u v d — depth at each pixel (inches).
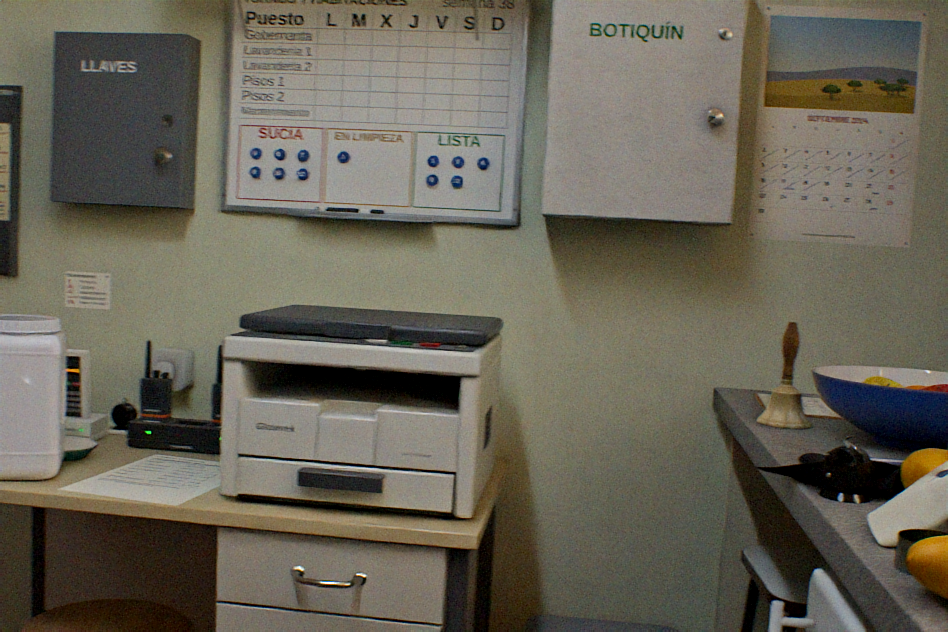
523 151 78.97
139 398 84.86
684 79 71.19
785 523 77.81
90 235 84.25
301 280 82.17
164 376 77.34
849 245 76.32
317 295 82.09
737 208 77.19
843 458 43.60
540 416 80.51
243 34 80.67
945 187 75.04
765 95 76.15
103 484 65.53
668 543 80.00
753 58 76.12
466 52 78.47
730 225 77.36
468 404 60.67
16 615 88.09
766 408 62.93
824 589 40.18
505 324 80.27
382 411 61.41
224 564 61.97
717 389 77.12
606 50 71.74
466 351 60.34
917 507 36.76
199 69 81.68
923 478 38.64
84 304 84.72
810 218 76.46
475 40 78.30
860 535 38.15
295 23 80.05
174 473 69.55
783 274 77.14
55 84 80.45
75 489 63.90
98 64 79.84
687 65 71.09
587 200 72.78
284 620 61.76
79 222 84.28
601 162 72.43
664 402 79.13
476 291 80.36
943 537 30.87
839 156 75.80
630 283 78.72
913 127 74.92
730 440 78.70
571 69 72.17
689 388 78.79
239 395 62.67
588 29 71.78
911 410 52.95
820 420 64.92
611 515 80.41
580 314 79.43
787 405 61.72
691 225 77.75
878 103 75.11
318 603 61.38
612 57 71.72
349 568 60.93
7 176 83.58
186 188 80.80
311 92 80.33
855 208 75.96
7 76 84.08
